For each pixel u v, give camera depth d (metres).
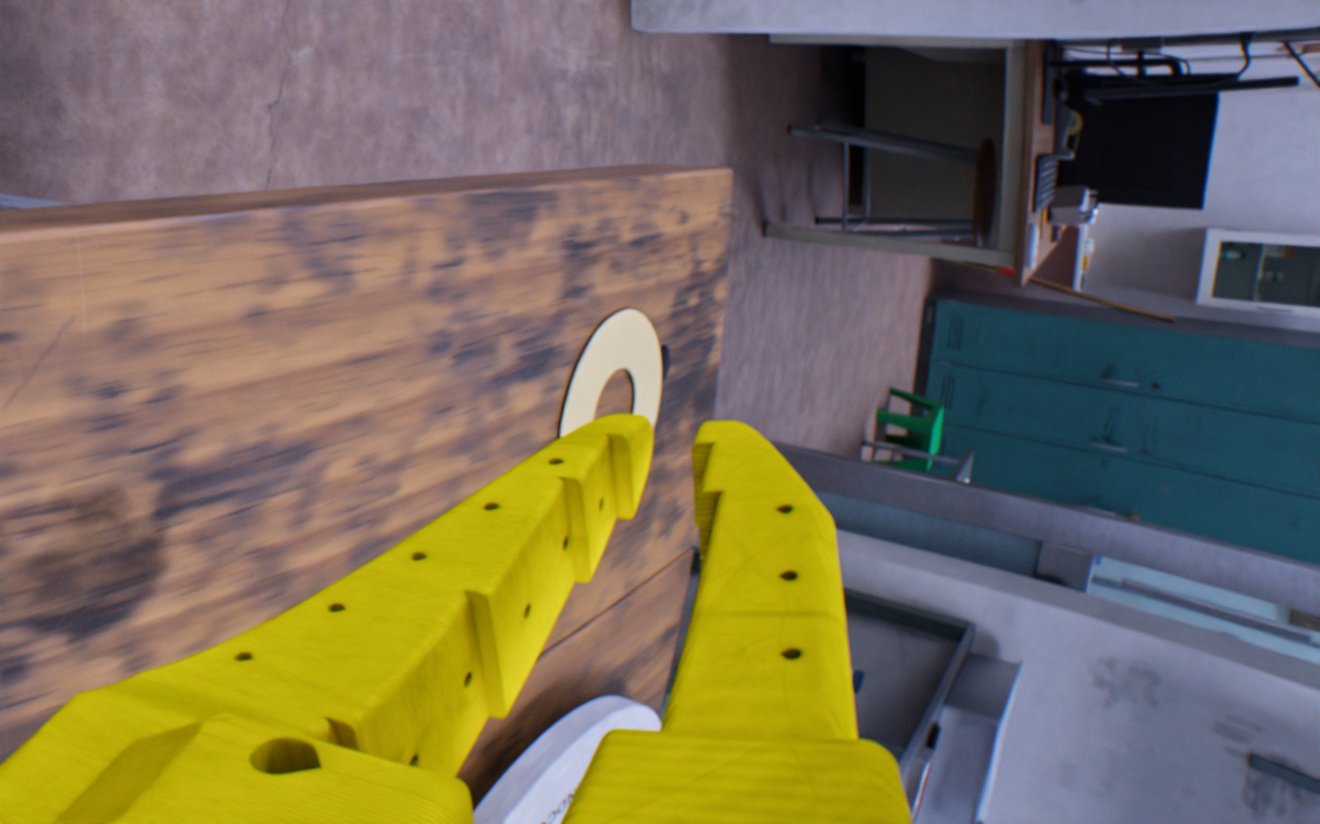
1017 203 1.840
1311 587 1.085
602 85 1.827
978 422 3.763
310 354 0.249
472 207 0.282
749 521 0.080
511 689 0.089
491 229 0.289
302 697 0.075
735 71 2.231
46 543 0.208
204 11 1.250
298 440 0.250
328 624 0.086
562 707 0.359
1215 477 3.023
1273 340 2.927
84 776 0.068
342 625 0.085
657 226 0.354
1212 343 3.009
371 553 0.272
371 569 0.092
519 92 1.660
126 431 0.218
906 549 1.507
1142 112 2.044
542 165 1.720
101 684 0.221
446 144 1.552
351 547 0.266
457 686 0.084
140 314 0.217
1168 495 3.131
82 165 1.168
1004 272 3.779
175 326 0.223
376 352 0.263
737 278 2.334
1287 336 2.984
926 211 2.691
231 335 0.233
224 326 0.232
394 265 0.264
